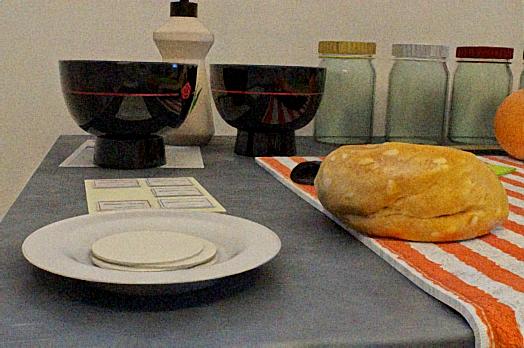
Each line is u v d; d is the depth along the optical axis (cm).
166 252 28.5
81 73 50.9
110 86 50.5
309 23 81.1
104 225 31.9
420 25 84.3
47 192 44.8
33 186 46.7
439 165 32.3
